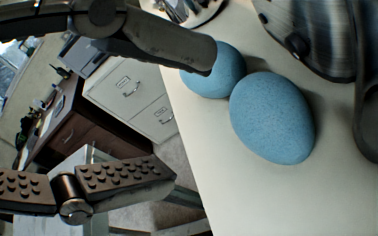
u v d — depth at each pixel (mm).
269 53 211
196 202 563
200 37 57
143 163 77
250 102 127
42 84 1558
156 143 1591
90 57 1065
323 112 145
